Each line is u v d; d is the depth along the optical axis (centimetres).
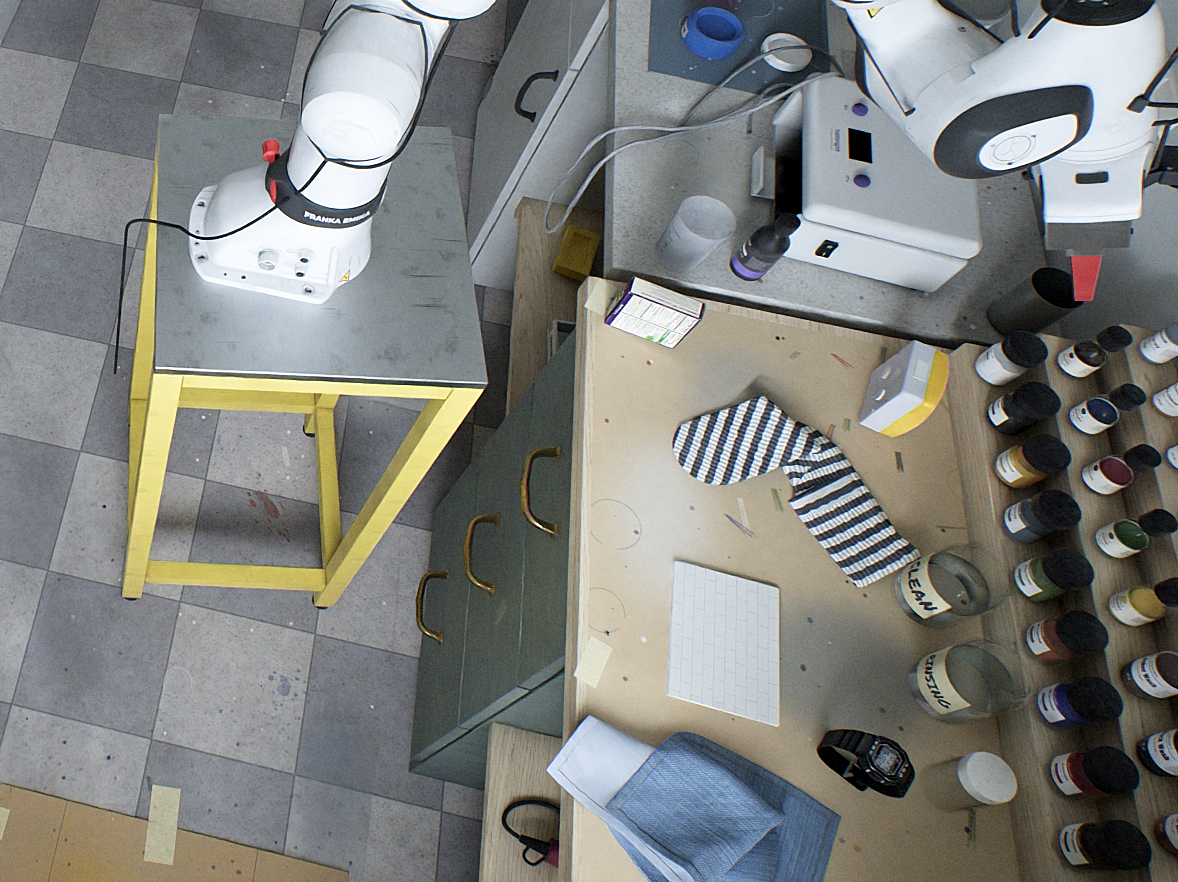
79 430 228.9
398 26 107.9
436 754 183.1
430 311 137.4
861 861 111.3
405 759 198.9
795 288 144.9
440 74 279.6
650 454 132.7
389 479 161.3
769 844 110.4
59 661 205.8
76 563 215.1
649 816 111.7
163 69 278.1
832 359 139.8
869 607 124.2
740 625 122.3
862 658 121.3
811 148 143.6
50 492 222.1
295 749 199.3
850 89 148.1
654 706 118.2
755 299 144.7
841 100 147.1
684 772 113.1
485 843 152.1
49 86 274.4
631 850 110.3
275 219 132.0
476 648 166.6
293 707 202.9
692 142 156.6
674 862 107.7
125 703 202.4
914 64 101.9
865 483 131.5
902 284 144.4
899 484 131.6
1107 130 96.8
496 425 231.9
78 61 278.7
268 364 133.2
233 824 192.9
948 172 100.2
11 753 197.7
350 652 208.0
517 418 171.6
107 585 213.1
